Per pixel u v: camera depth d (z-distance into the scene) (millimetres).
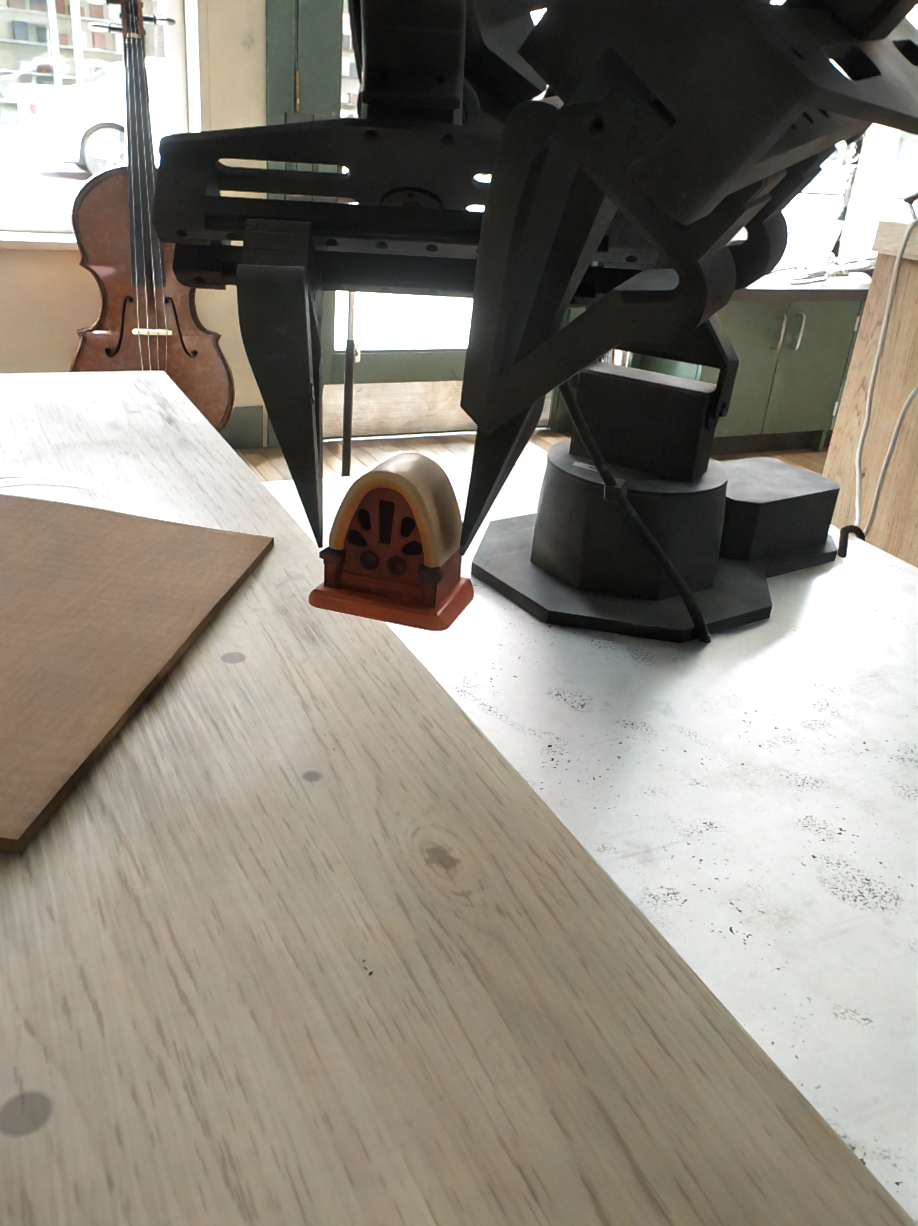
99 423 577
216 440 567
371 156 303
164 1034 208
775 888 439
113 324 2789
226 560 411
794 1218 184
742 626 673
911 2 189
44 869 249
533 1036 215
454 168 307
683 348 650
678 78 142
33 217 2948
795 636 666
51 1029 207
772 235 232
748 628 671
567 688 580
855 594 737
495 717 545
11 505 436
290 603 391
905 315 1358
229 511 472
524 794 292
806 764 529
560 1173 188
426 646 612
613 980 231
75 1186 179
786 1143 198
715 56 139
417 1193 182
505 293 223
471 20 319
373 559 303
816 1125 202
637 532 642
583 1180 187
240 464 533
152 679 322
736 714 569
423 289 331
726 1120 201
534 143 197
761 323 3484
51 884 244
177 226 305
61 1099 193
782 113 141
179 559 408
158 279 2710
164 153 307
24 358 2966
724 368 642
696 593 693
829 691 602
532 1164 189
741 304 3413
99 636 344
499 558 720
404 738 313
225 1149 187
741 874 446
